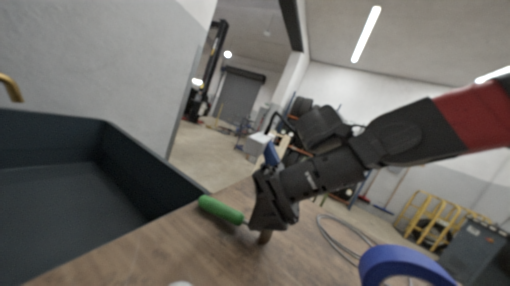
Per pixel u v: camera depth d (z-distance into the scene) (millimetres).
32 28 587
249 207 380
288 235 334
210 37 9347
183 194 587
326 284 251
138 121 1055
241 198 406
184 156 2725
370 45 2831
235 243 261
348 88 3810
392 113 160
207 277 195
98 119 812
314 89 4141
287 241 314
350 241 406
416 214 3175
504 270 1738
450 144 129
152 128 1161
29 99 647
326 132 216
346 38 2891
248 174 3061
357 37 2763
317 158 217
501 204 2571
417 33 2251
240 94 10699
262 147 208
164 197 633
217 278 198
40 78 648
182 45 1096
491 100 120
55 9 612
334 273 280
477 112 122
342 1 2214
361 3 2137
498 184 2734
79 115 795
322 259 303
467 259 2088
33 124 639
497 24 1769
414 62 2823
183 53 1126
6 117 579
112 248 186
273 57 8686
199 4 1078
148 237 215
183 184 587
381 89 3535
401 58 2849
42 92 668
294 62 3445
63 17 635
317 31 3005
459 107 128
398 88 3408
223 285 193
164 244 214
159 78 1055
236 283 201
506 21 1710
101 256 175
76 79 735
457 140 126
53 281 143
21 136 625
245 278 212
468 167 2973
